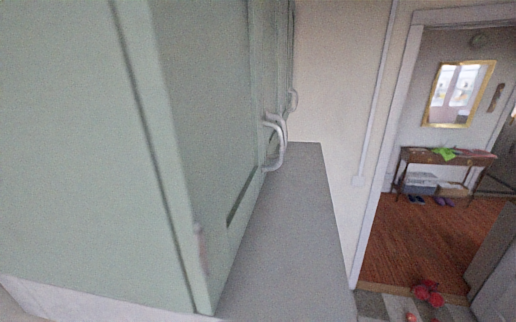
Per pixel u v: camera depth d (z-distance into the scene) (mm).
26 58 123
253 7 285
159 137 129
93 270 214
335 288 235
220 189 206
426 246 2384
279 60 592
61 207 179
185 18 130
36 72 125
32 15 111
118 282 214
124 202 159
